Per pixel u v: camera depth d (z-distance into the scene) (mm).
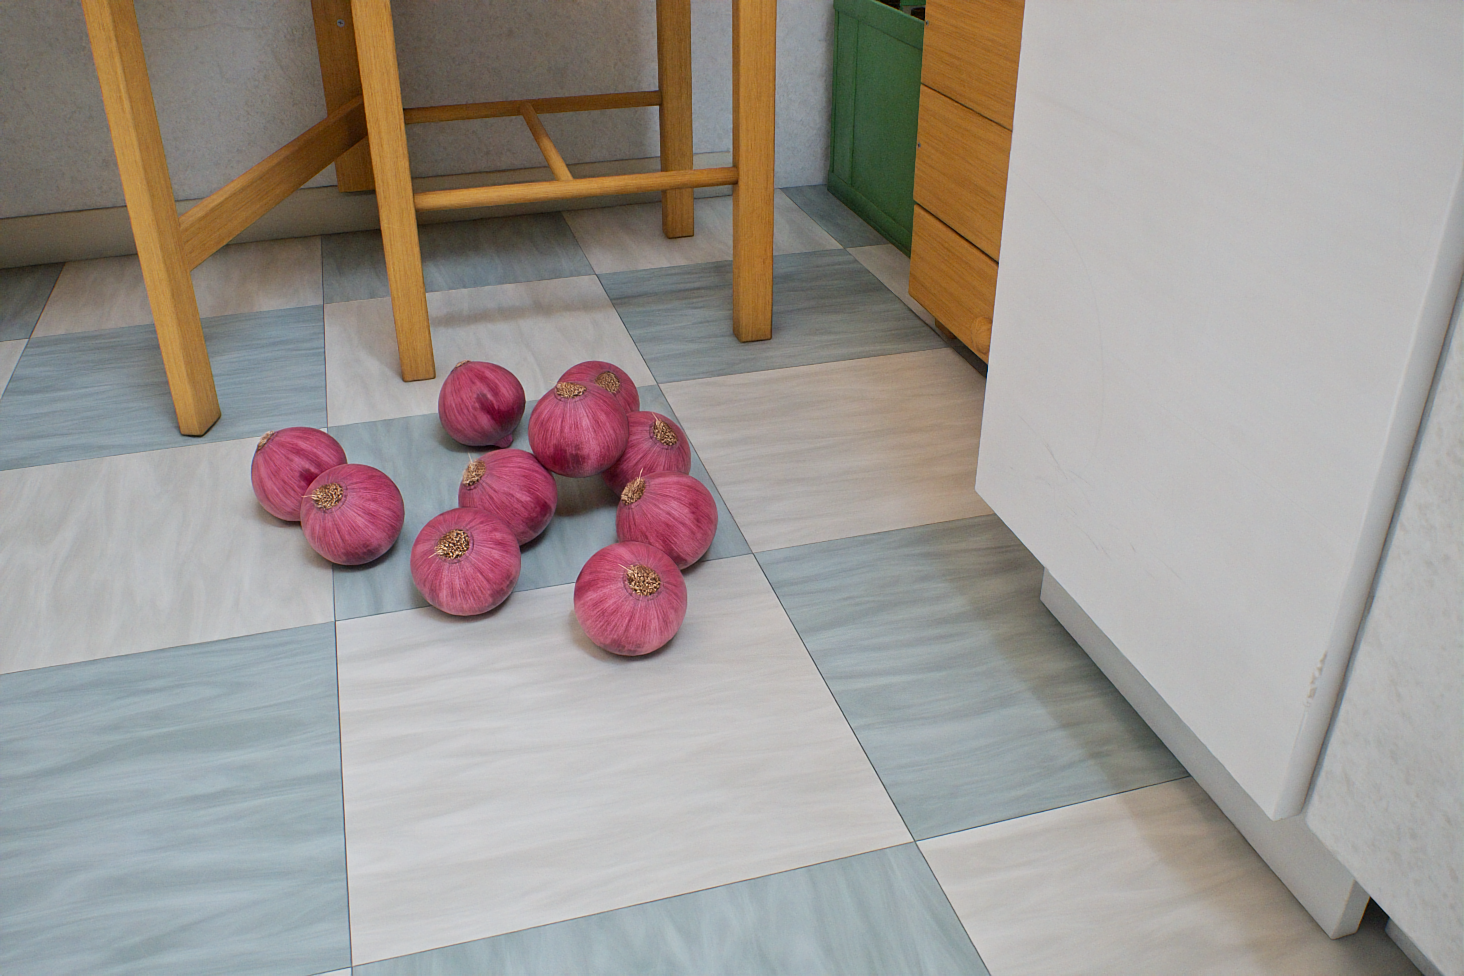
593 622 817
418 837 705
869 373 1228
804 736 778
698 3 1595
